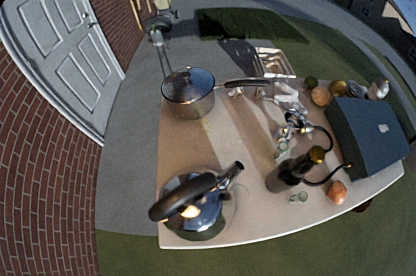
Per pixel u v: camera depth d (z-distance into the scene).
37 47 0.393
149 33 2.251
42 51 0.455
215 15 2.444
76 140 0.945
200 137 0.489
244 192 0.409
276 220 0.367
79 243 0.714
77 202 0.847
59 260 0.447
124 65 1.763
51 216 0.548
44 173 0.577
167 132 0.504
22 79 0.347
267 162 0.442
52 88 0.648
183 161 0.457
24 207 0.343
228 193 0.329
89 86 1.100
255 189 0.410
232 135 0.487
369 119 0.382
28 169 0.442
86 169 1.036
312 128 0.461
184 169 0.360
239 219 0.377
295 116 0.395
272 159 0.445
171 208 0.195
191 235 0.280
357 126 0.371
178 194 0.199
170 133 0.501
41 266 0.269
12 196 0.270
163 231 0.369
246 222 0.372
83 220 0.854
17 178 0.340
